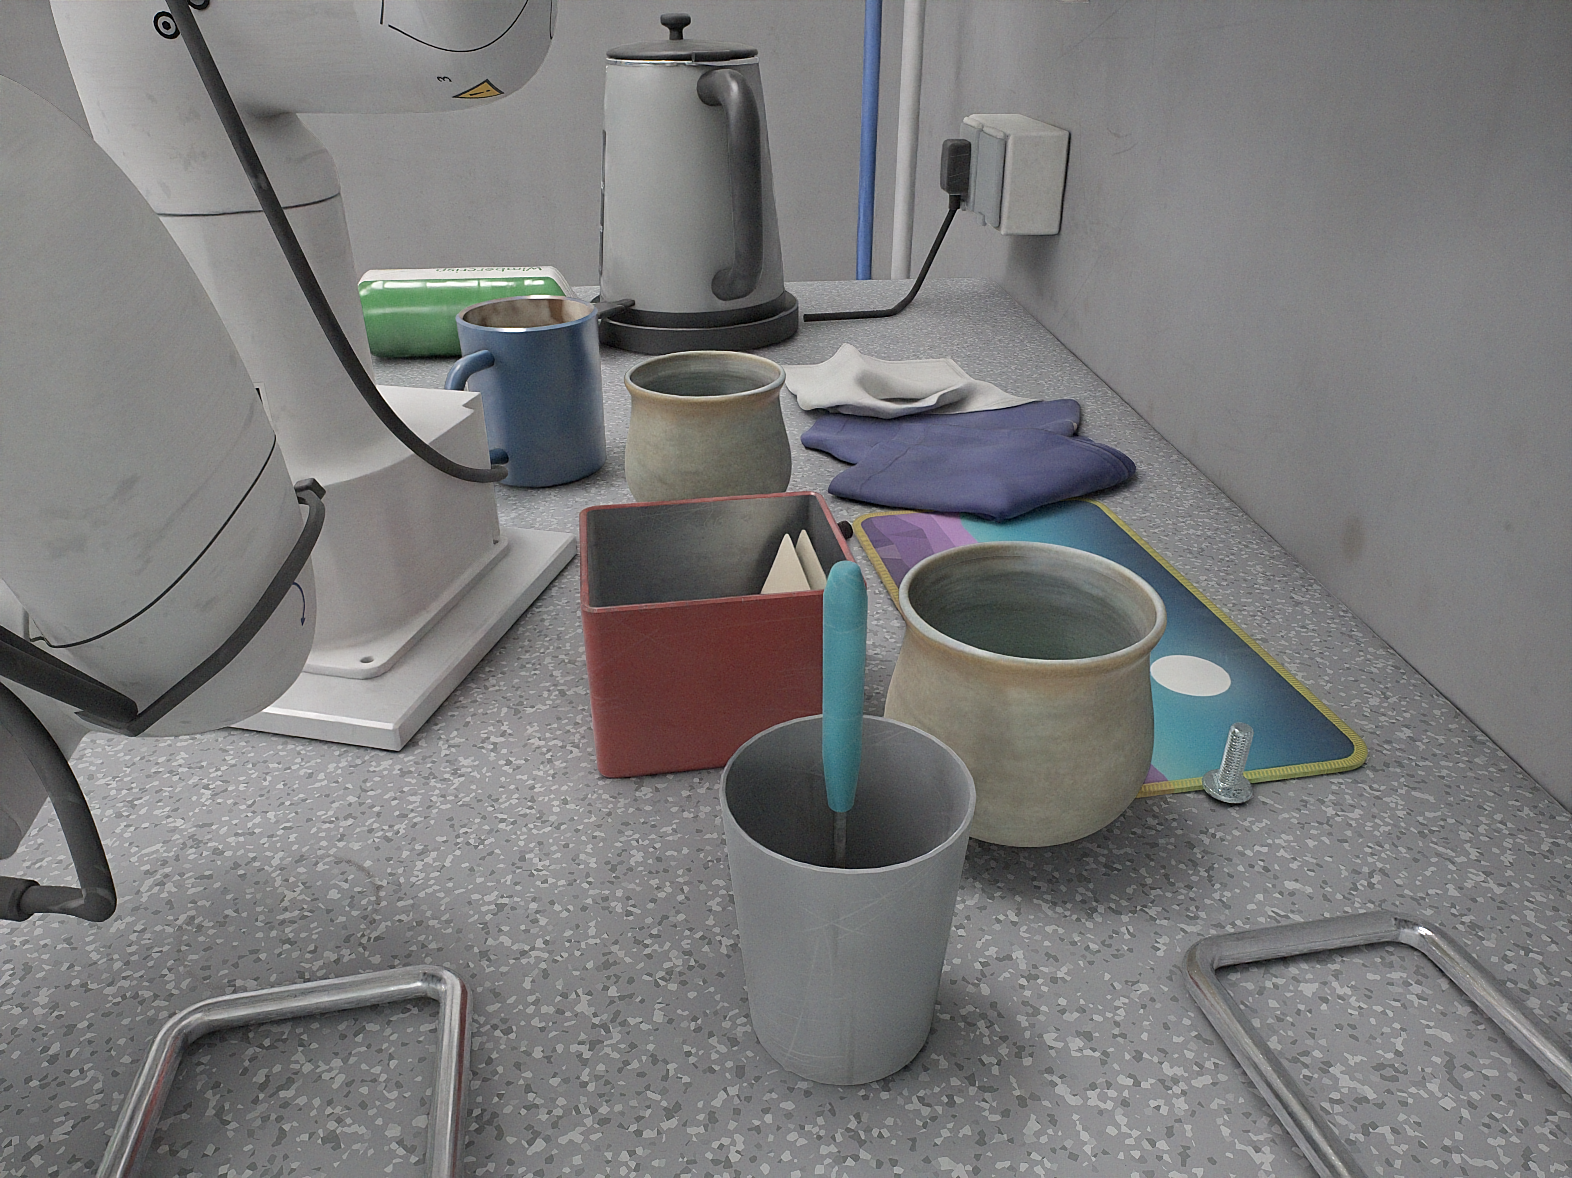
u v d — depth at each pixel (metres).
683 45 0.829
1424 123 0.462
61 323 0.213
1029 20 0.988
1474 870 0.367
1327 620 0.514
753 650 0.394
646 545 0.464
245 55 0.376
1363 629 0.507
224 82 0.385
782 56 1.746
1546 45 0.395
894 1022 0.285
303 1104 0.292
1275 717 0.441
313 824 0.391
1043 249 0.975
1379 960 0.333
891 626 0.511
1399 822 0.389
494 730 0.440
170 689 0.265
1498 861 0.371
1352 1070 0.300
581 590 0.390
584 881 0.365
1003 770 0.339
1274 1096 0.280
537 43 0.387
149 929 0.347
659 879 0.366
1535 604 0.411
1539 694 0.411
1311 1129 0.269
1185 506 0.629
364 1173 0.275
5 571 0.238
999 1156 0.278
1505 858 0.372
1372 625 0.513
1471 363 0.440
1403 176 0.477
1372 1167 0.275
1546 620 0.406
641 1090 0.295
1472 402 0.440
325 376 0.441
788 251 1.887
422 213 1.814
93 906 0.241
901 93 1.236
